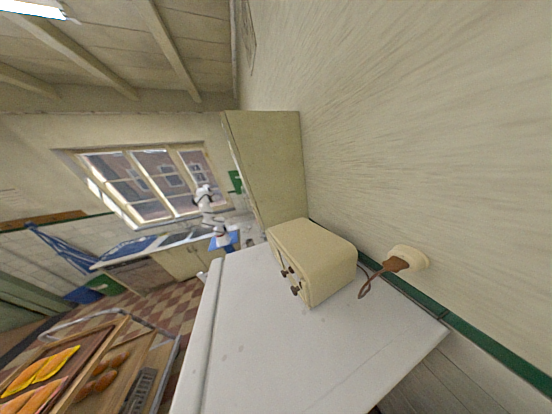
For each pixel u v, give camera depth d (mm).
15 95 1114
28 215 1435
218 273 483
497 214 168
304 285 263
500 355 209
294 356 249
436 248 241
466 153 174
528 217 150
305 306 333
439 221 223
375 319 289
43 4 561
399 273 330
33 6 546
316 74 356
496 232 173
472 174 175
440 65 169
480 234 187
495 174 159
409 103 208
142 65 1084
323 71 333
